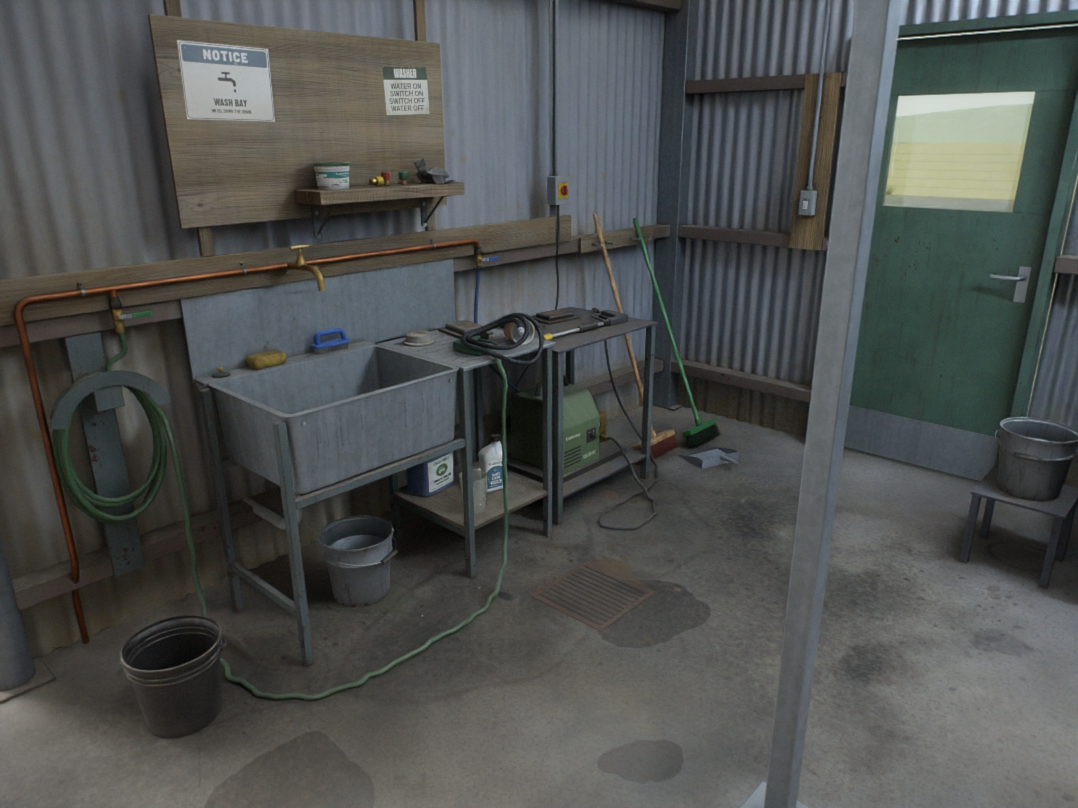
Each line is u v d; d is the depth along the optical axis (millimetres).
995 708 2360
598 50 3969
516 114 3669
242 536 3092
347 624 2784
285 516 2394
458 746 2226
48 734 2279
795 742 1840
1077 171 3298
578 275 4258
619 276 4529
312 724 2312
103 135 2420
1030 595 2934
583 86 3950
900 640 2679
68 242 2411
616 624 2775
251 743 2241
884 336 3992
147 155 2520
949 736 2252
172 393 2756
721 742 2235
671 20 4271
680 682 2480
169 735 2257
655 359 4884
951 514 3560
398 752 2205
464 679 2499
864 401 4146
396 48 2946
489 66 3468
